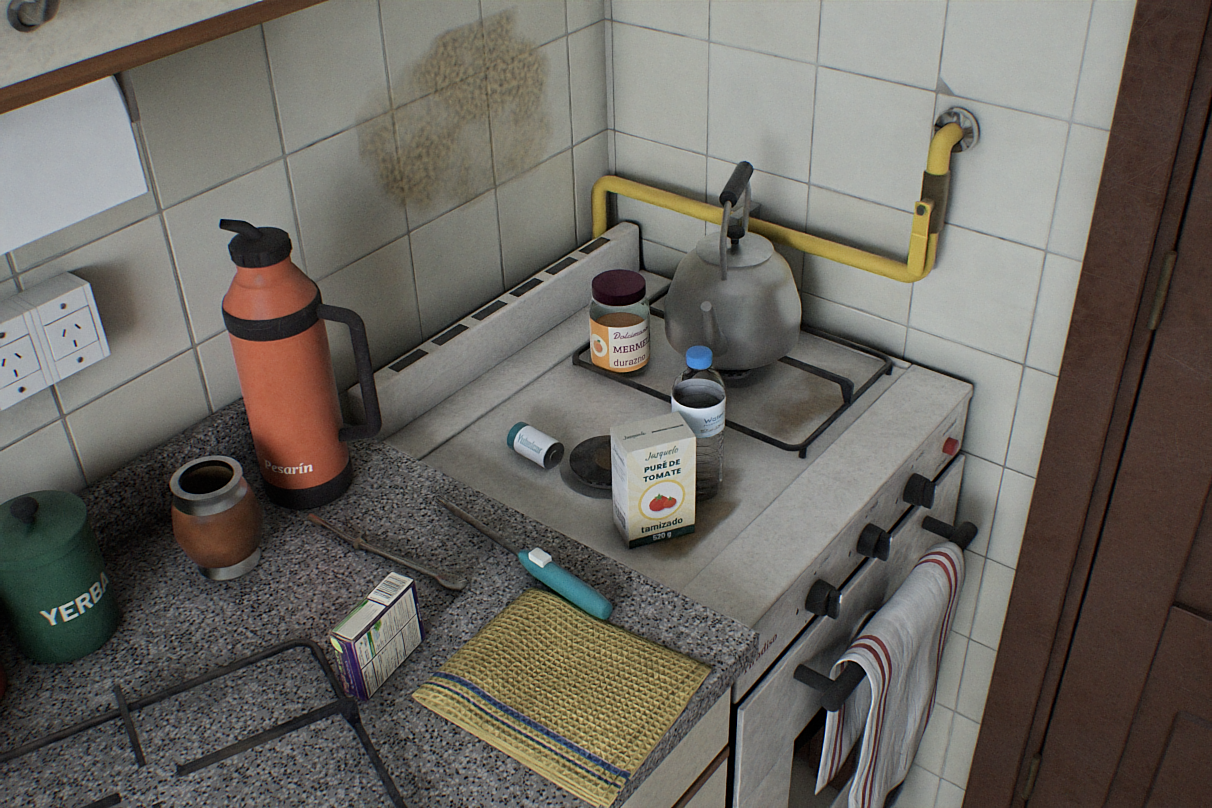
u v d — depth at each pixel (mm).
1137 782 1643
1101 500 1456
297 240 1302
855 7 1358
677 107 1582
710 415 1250
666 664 1061
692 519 1267
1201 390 1313
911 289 1489
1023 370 1443
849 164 1460
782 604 1213
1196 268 1254
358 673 1024
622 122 1653
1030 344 1420
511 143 1526
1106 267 1299
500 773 978
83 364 1098
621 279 1486
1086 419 1401
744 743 1239
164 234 1165
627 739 993
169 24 762
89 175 882
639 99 1616
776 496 1325
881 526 1382
